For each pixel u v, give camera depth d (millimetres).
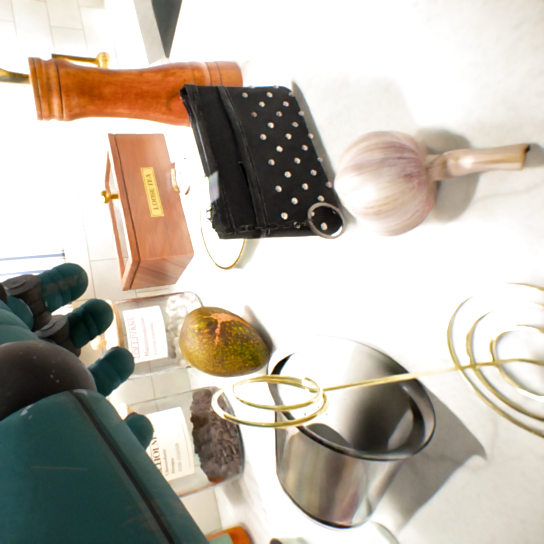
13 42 879
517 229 182
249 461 471
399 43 226
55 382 52
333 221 269
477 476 214
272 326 380
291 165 274
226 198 254
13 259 610
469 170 184
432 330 223
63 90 343
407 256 232
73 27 940
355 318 275
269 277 375
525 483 195
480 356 203
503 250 188
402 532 267
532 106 174
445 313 215
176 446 452
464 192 200
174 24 750
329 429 295
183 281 634
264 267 381
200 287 560
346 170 197
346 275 278
